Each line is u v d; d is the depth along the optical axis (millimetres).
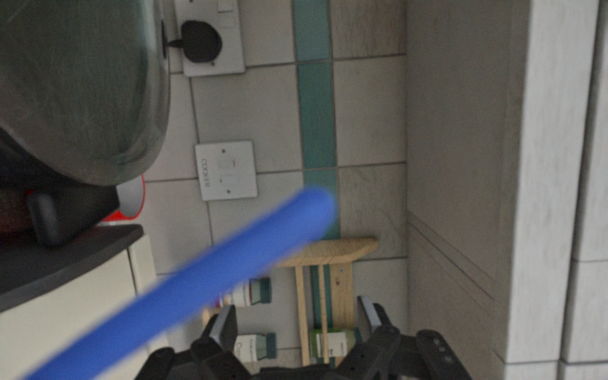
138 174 239
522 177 194
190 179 510
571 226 200
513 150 197
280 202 517
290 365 580
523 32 181
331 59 473
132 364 249
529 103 185
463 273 349
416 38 430
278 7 457
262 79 477
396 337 159
